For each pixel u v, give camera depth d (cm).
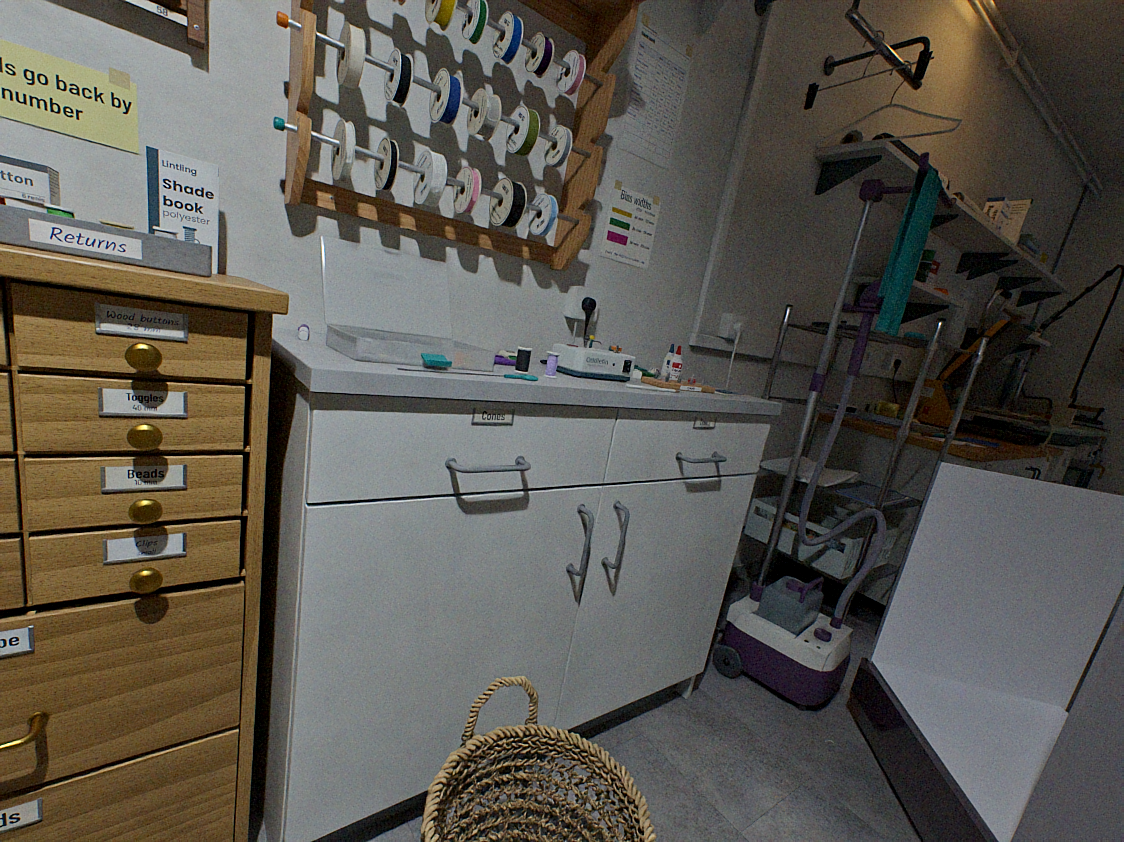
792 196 186.4
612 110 134.0
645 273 156.2
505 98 117.3
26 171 70.7
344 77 90.0
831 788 130.8
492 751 88.8
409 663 88.7
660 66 138.4
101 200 84.4
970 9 218.7
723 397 121.4
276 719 89.2
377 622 82.7
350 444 72.2
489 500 88.8
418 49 104.5
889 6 187.4
